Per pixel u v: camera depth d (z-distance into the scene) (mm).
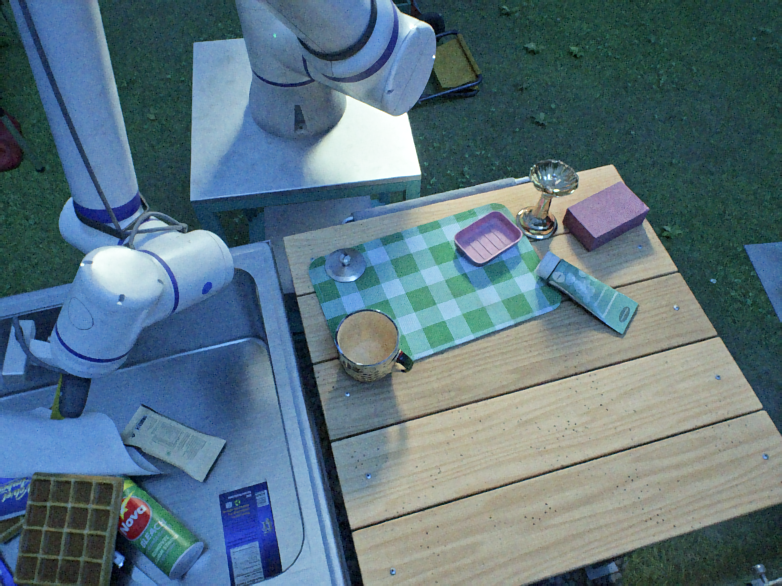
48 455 1025
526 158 2319
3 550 1003
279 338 956
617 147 2353
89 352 798
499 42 2665
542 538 812
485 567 793
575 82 2539
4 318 973
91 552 954
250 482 1052
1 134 2261
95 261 758
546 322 978
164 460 1063
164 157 2302
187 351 1184
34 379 1122
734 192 2243
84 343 787
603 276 1024
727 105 2476
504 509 830
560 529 818
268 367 1173
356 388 917
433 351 946
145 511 975
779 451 875
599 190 1120
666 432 888
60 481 985
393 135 1249
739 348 1918
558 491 843
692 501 838
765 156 2336
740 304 2000
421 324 970
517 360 944
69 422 1028
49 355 845
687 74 2570
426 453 868
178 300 846
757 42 2680
